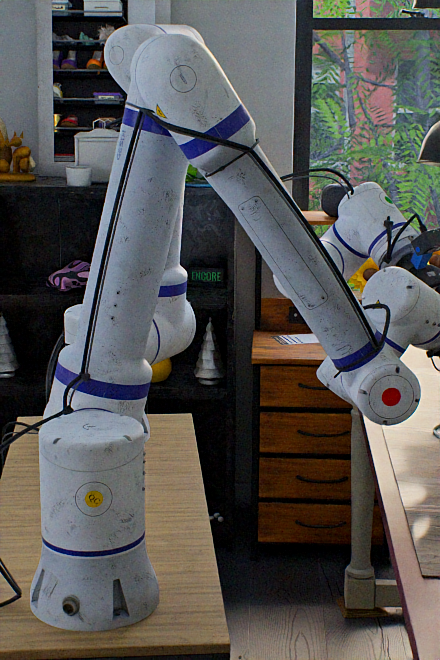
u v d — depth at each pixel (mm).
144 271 1881
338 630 3024
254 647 2939
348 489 3342
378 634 3006
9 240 3547
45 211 3521
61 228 3531
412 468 2010
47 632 1760
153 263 1886
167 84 1681
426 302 1957
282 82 3462
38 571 1821
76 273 3379
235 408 3618
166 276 2611
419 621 1501
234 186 1743
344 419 3291
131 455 1751
